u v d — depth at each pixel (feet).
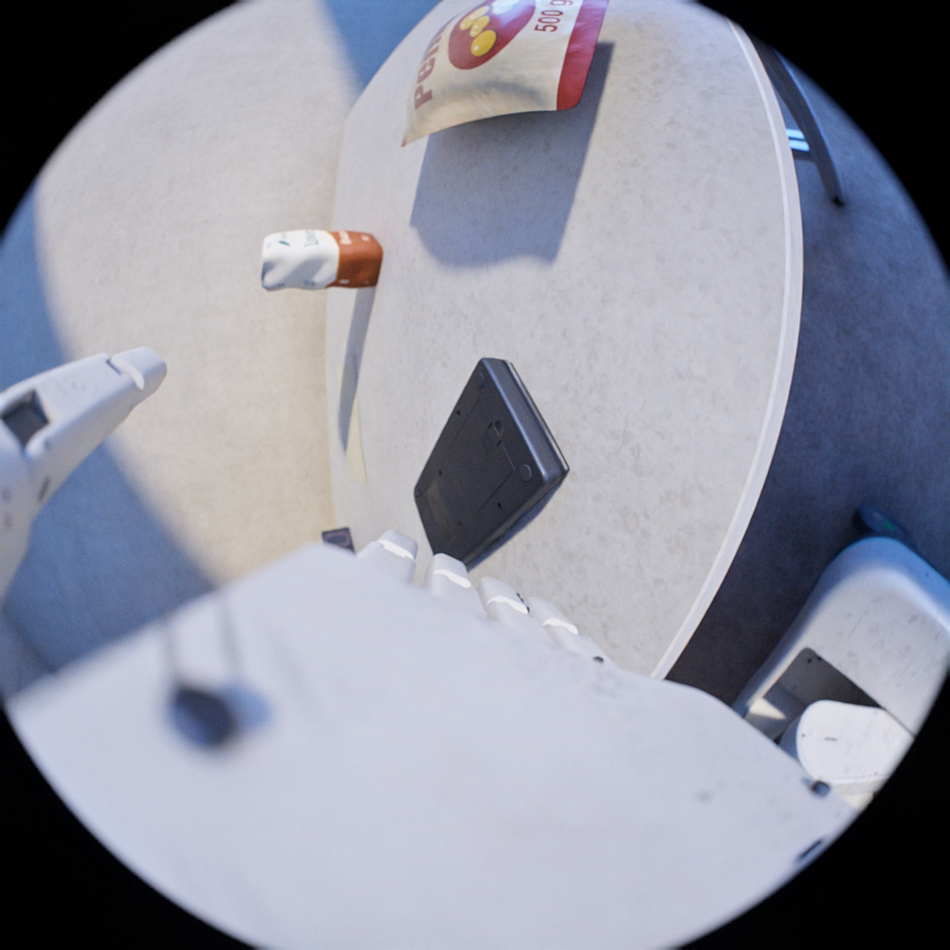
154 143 1.173
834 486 1.636
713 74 0.179
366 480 1.917
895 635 0.567
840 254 1.167
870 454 1.340
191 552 2.877
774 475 2.090
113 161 0.996
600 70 0.328
